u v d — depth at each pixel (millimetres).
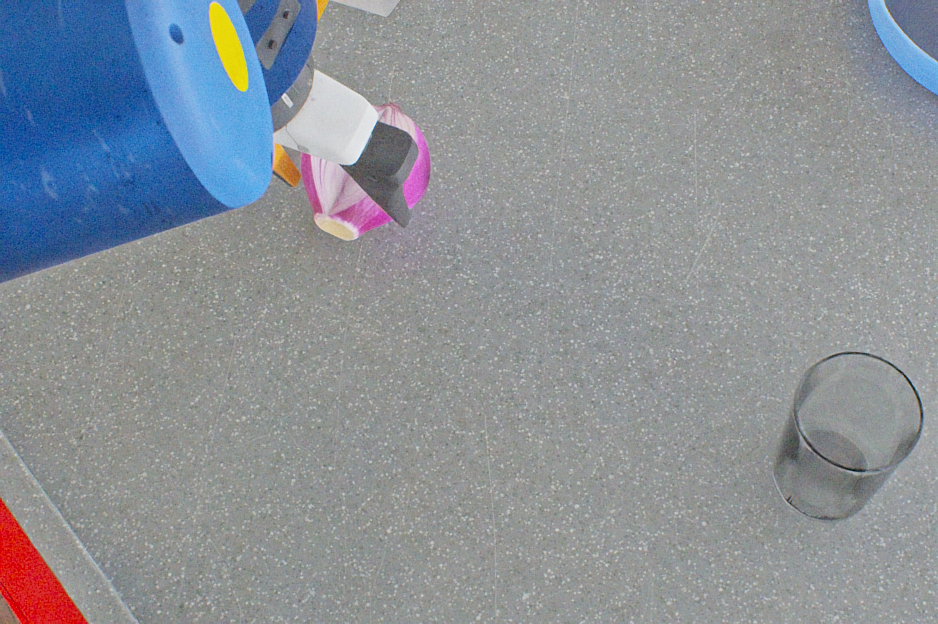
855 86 861
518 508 749
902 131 847
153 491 756
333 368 786
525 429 768
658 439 765
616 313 797
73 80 424
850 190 830
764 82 863
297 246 819
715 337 790
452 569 735
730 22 883
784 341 788
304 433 769
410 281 808
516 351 788
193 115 429
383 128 681
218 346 792
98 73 423
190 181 443
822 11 886
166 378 784
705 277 806
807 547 737
